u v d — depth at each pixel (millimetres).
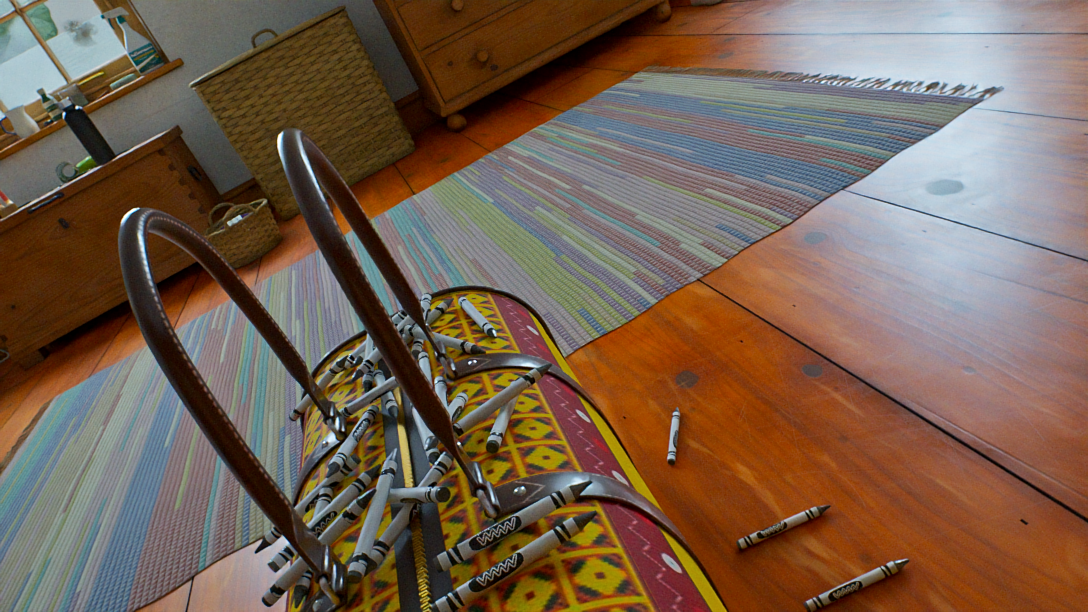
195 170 2909
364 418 544
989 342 759
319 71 2790
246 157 2809
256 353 1712
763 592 628
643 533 400
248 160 2809
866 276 950
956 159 1101
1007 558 560
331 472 483
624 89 2337
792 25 2150
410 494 417
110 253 2678
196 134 3084
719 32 2471
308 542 391
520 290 1370
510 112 2829
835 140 1331
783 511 692
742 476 752
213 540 1082
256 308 504
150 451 1484
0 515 1545
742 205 1271
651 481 803
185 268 3014
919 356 786
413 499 414
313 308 1812
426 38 2774
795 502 695
